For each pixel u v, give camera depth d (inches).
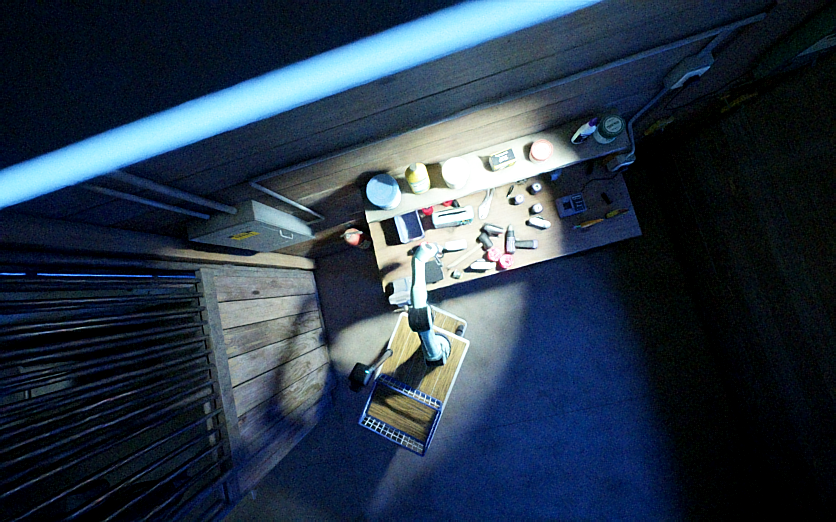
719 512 87.24
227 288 67.70
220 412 58.58
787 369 70.58
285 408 76.27
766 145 62.70
